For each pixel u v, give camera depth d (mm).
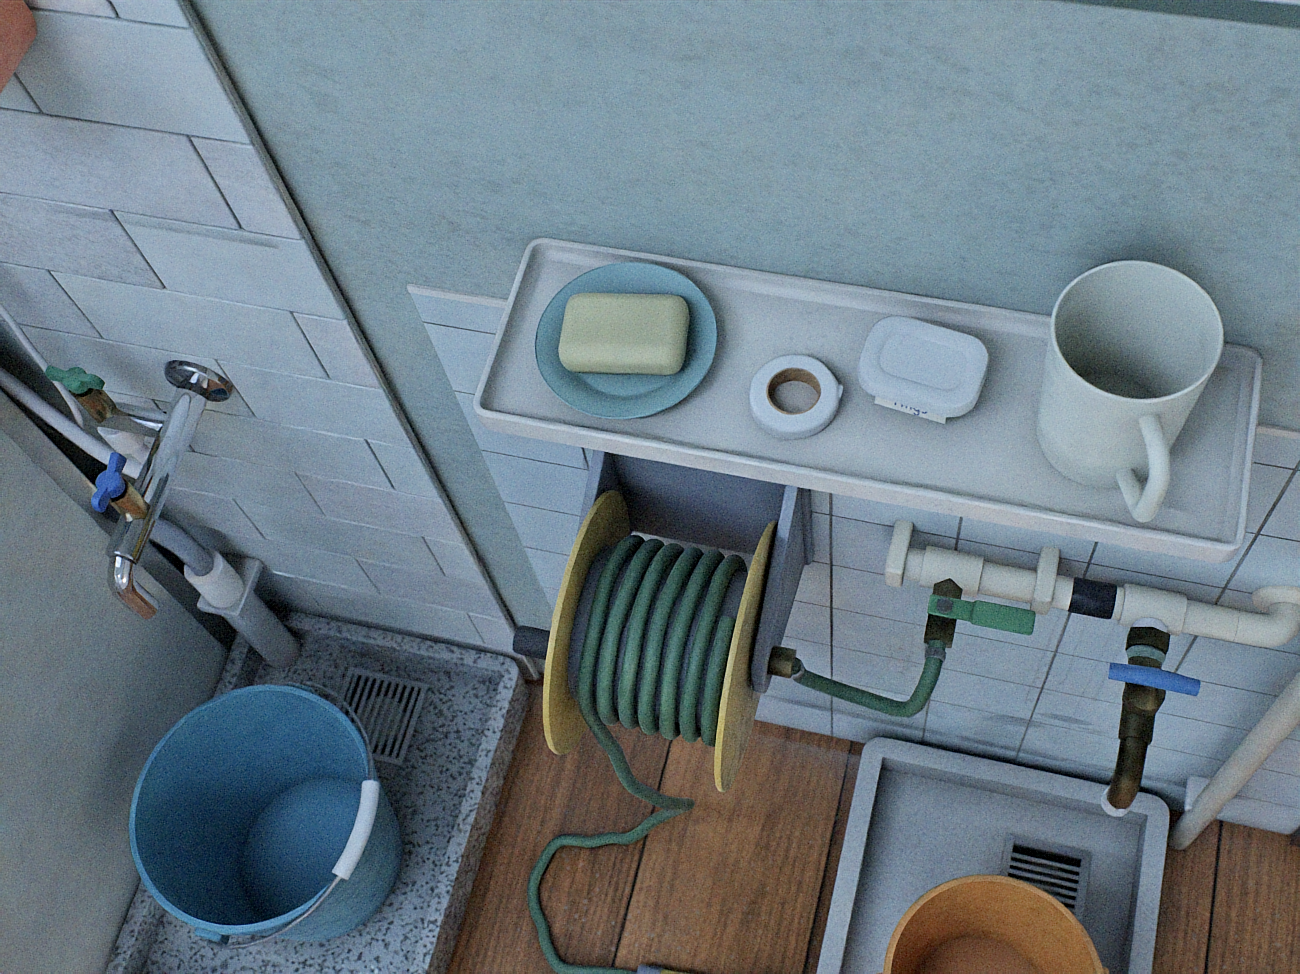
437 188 944
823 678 1230
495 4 778
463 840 1661
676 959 1665
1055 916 1467
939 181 815
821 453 888
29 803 1450
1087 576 1201
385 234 1009
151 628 1611
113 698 1563
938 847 1660
